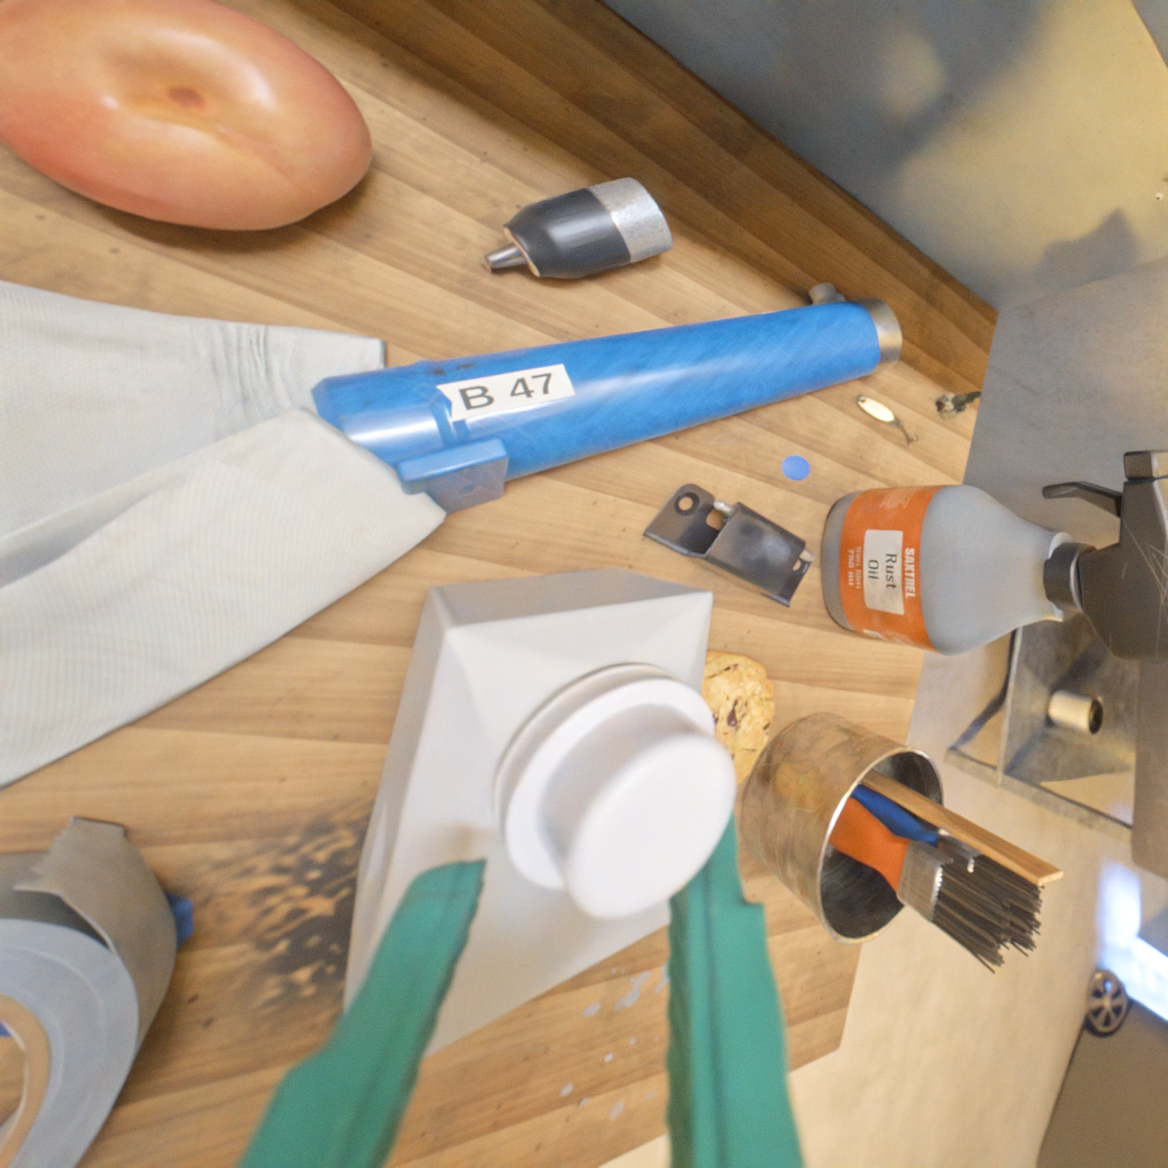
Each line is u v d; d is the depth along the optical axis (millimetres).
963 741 1514
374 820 186
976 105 356
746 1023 88
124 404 171
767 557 314
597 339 263
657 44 353
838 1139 1088
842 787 274
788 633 349
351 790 209
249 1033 184
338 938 200
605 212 273
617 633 159
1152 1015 1602
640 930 157
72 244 185
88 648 159
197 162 171
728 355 295
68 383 163
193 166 170
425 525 210
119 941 151
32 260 179
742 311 364
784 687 341
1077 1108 1491
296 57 188
